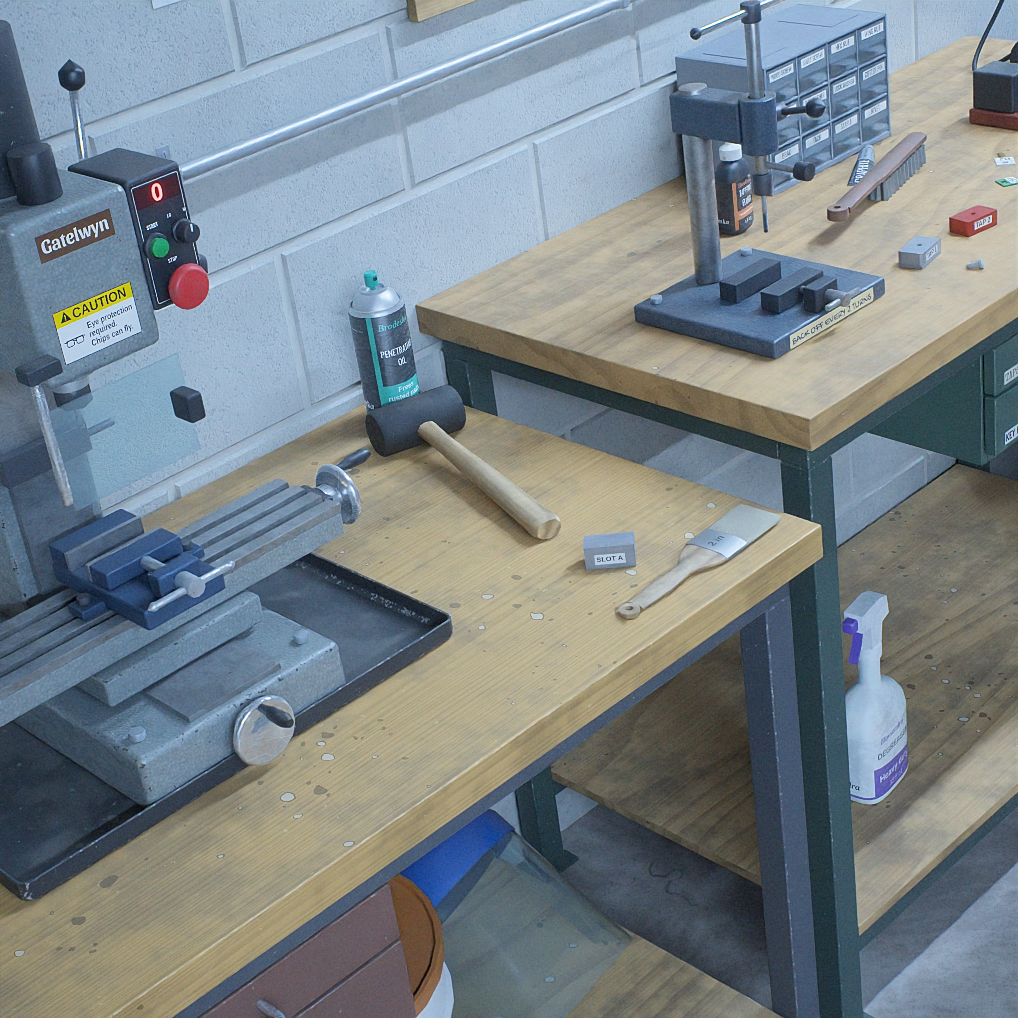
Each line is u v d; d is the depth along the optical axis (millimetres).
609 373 2070
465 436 2149
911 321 2046
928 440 2274
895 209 2341
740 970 2469
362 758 1627
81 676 1602
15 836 1591
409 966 1791
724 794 2539
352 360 2235
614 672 1699
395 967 1639
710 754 2621
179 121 1978
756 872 2393
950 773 2514
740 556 1837
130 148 1945
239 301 2095
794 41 2443
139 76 1930
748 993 2431
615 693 1708
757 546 1850
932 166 2456
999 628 2795
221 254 2061
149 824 1574
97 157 1570
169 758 1577
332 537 1762
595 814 2794
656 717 2715
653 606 1779
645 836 2734
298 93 2076
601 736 2692
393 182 2206
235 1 1987
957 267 2157
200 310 2061
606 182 2460
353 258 2194
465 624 1796
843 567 3003
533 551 1900
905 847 2396
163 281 1553
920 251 2164
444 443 2070
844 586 2953
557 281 2283
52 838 1581
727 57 2420
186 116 1982
